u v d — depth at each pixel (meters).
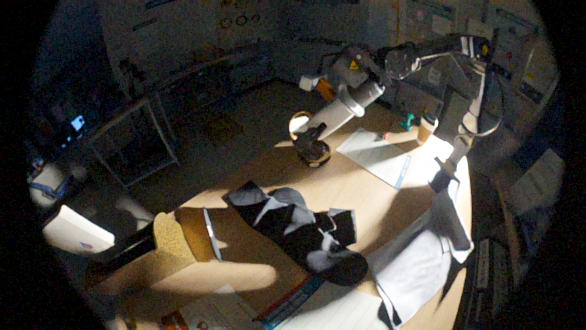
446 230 0.153
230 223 0.248
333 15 1.925
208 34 1.769
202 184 1.134
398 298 0.084
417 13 0.950
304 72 2.319
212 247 0.188
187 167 1.272
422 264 0.122
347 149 0.410
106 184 0.739
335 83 2.017
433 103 1.448
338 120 0.287
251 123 1.850
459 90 0.998
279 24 2.614
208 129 1.772
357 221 0.248
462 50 0.121
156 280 0.080
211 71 1.602
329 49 1.799
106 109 1.352
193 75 1.438
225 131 1.728
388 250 0.173
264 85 2.807
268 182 0.335
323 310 0.101
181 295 0.084
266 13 2.270
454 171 0.268
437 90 1.306
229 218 0.257
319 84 0.308
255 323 0.079
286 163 0.380
